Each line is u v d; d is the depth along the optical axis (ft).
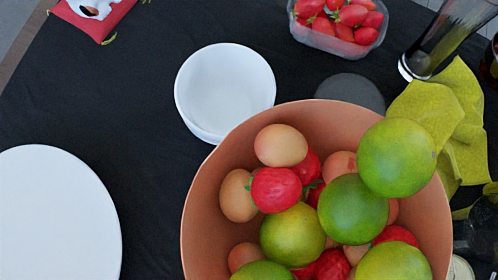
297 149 1.160
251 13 1.830
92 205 1.516
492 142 1.663
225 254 1.367
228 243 1.396
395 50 1.785
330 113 1.225
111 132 1.662
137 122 1.675
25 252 1.484
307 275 1.328
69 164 1.542
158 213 1.568
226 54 1.532
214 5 1.842
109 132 1.662
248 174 1.267
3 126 1.667
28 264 1.469
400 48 1.789
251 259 1.261
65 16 1.789
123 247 1.528
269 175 1.152
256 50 1.774
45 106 1.695
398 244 1.016
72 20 1.780
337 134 1.337
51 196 1.544
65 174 1.548
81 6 1.642
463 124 1.571
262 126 1.240
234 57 1.544
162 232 1.547
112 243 1.459
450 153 1.525
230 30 1.803
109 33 1.799
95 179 1.512
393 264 0.958
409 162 0.922
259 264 1.093
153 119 1.679
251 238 1.475
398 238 1.158
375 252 1.023
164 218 1.563
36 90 1.717
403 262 0.954
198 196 1.179
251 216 1.253
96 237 1.488
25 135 1.655
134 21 1.817
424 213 1.193
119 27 1.808
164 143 1.650
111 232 1.470
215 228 1.345
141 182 1.603
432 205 1.145
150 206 1.576
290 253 1.157
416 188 0.955
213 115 1.662
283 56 1.767
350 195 1.077
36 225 1.516
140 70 1.744
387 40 1.800
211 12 1.831
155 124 1.673
